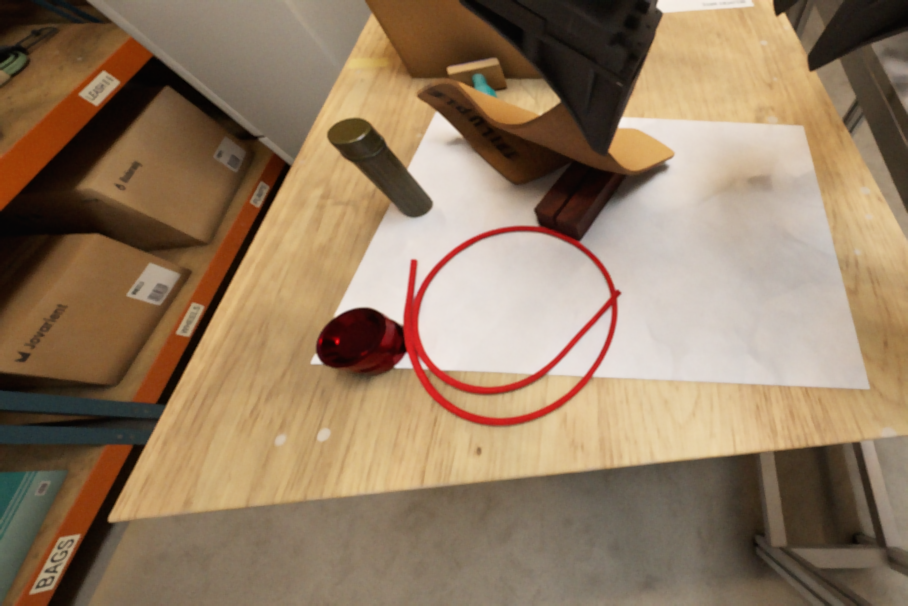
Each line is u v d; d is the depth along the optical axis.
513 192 0.318
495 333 0.254
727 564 0.829
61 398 0.744
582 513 0.870
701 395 0.238
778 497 0.776
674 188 0.324
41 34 0.896
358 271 0.276
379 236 0.292
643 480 0.907
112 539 0.825
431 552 0.827
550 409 0.227
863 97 0.447
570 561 0.825
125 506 0.202
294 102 0.867
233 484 0.208
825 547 0.742
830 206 0.320
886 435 0.229
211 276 1.030
